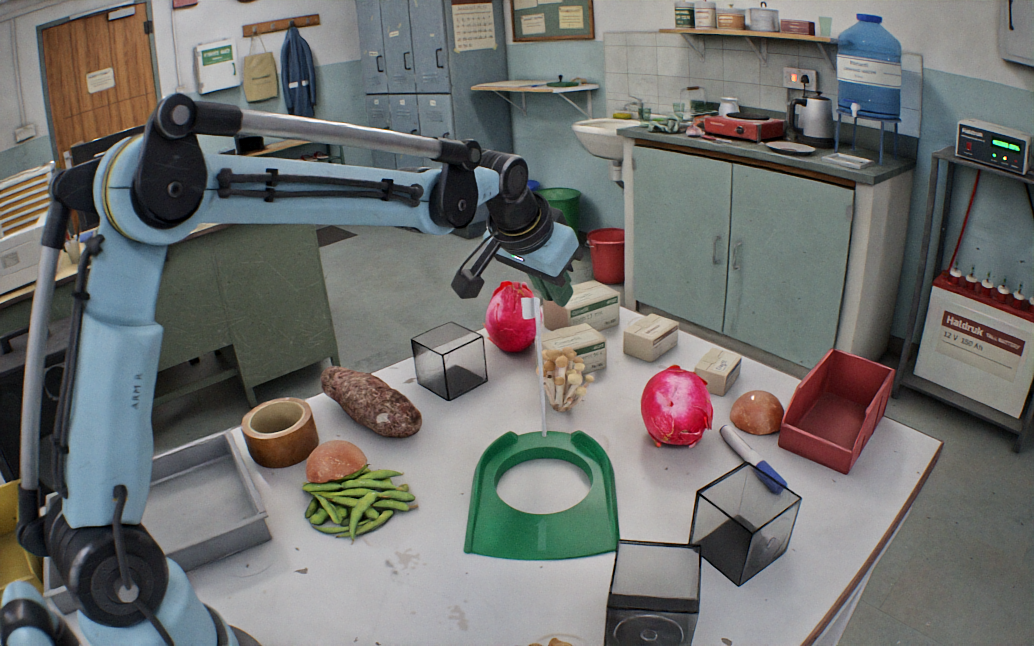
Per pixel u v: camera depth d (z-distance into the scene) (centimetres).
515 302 96.9
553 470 74.7
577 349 91.9
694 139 225.5
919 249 211.3
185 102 29.0
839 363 79.9
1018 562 123.7
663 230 254.6
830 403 80.3
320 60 449.7
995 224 179.1
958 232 194.1
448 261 369.8
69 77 329.7
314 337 242.1
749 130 216.5
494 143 390.9
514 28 357.2
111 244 33.0
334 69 459.8
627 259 280.0
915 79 186.6
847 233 186.5
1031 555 124.0
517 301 96.4
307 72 439.9
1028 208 164.9
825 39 192.9
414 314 305.2
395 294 330.1
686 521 64.5
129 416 32.9
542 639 52.4
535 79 361.8
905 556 138.8
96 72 341.9
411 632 53.9
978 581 123.2
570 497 70.1
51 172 263.3
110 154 31.6
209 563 61.8
